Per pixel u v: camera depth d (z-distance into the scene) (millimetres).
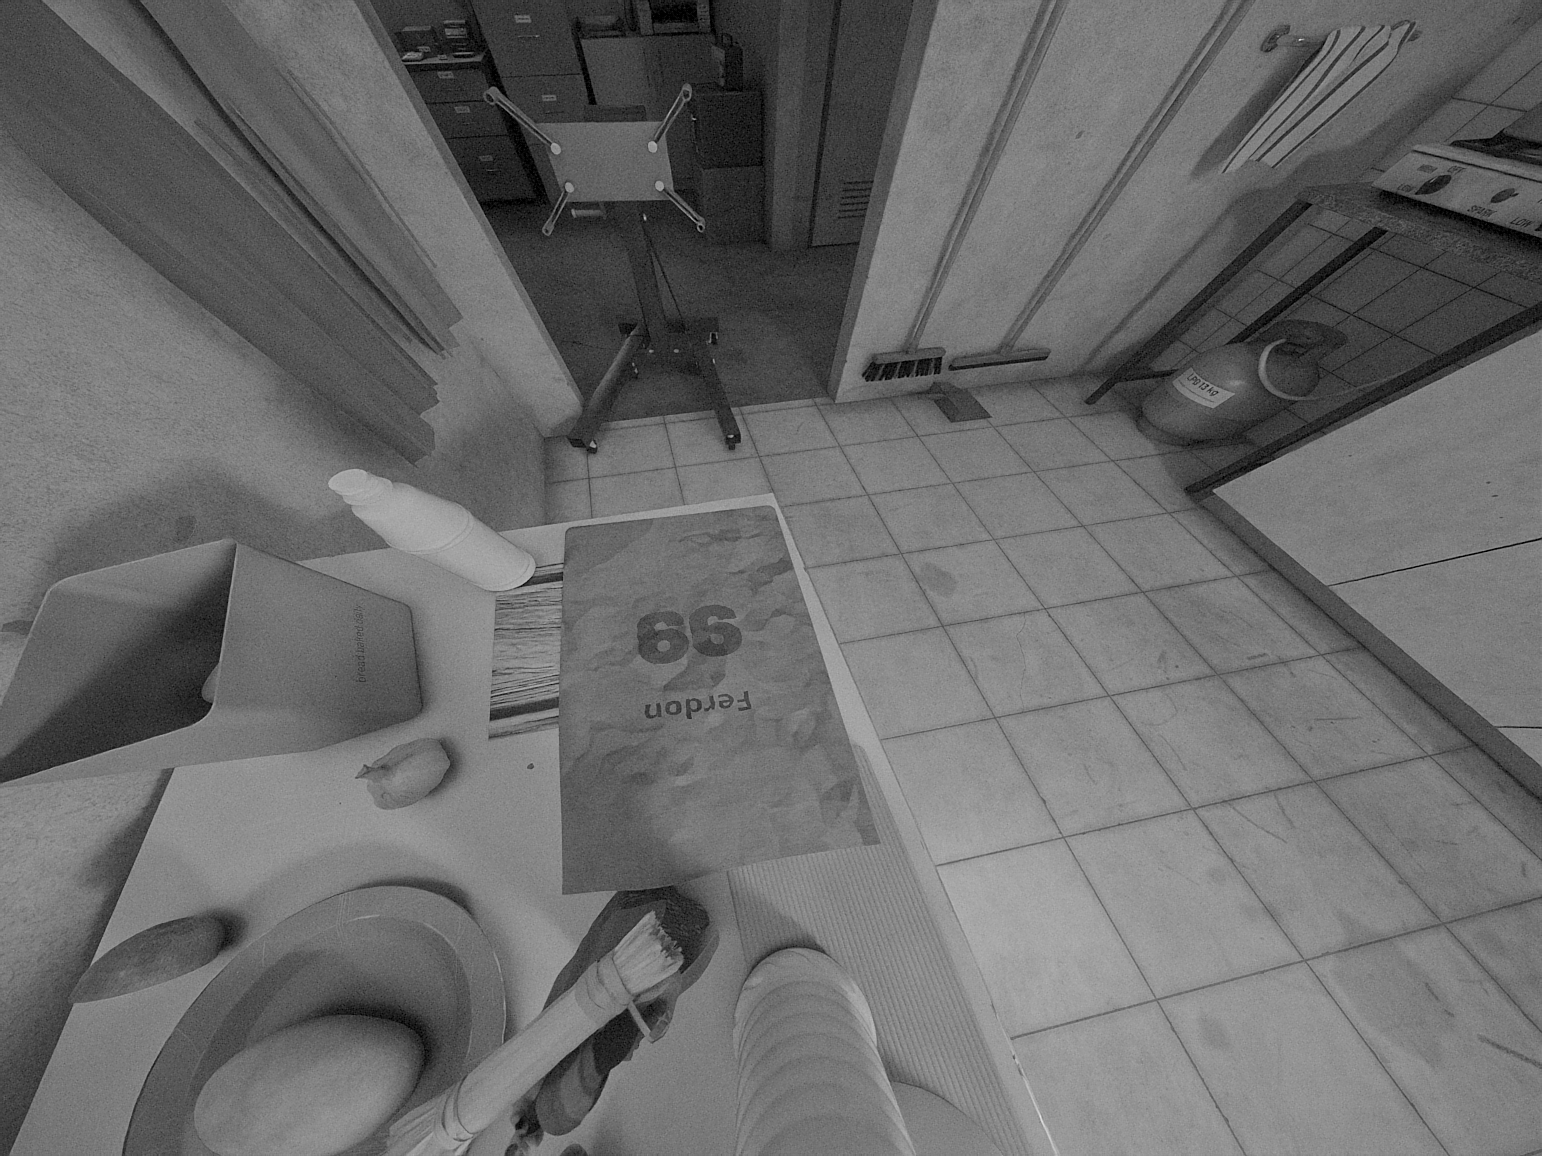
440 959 282
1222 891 848
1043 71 869
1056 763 980
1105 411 1688
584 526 490
